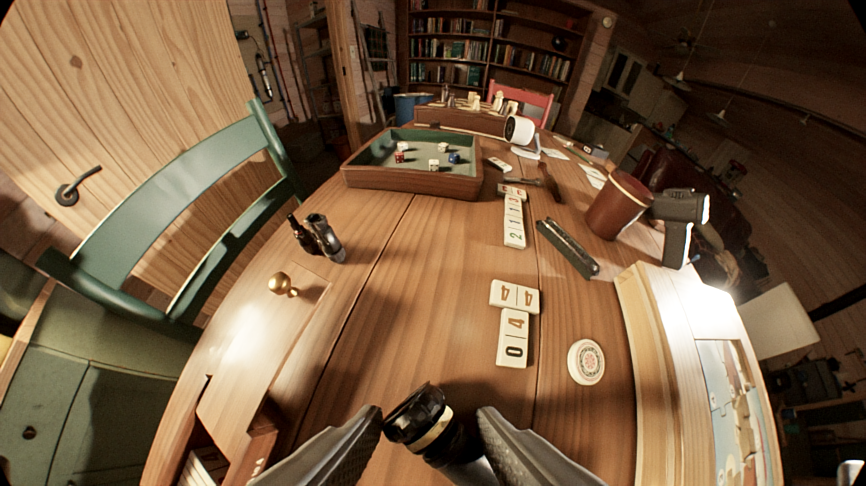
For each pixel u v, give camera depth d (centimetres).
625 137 168.5
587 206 25.8
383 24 104.3
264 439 5.1
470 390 10.5
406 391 10.4
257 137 20.0
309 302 10.3
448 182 21.6
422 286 15.8
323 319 13.3
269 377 6.9
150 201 7.1
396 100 131.6
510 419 9.0
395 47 146.9
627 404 7.8
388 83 169.3
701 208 9.6
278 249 17.5
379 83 154.5
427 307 14.6
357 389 10.2
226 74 32.5
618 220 17.3
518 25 102.7
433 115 42.3
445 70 166.5
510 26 106.2
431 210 22.2
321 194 24.2
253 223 23.2
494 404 9.8
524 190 26.6
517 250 18.7
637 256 18.9
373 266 17.0
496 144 39.8
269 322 9.1
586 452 6.2
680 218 13.1
